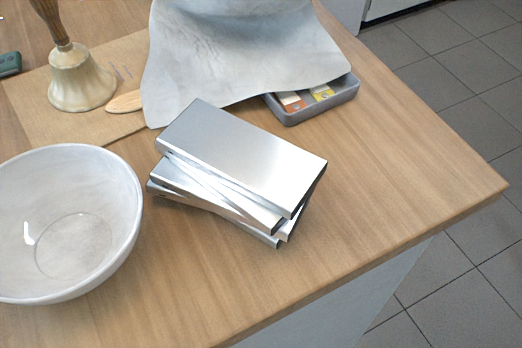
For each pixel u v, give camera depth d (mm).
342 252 406
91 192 414
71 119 496
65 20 615
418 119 511
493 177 462
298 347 660
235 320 367
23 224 394
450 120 1814
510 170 1661
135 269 393
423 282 1383
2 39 587
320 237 415
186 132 394
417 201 442
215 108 412
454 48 2104
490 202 470
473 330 1296
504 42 2139
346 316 665
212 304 375
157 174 402
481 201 447
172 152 389
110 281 385
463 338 1281
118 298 376
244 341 473
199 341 356
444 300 1349
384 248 410
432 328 1297
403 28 2193
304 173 368
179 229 418
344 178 458
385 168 467
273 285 386
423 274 1400
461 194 448
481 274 1403
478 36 2164
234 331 362
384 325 1300
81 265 385
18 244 385
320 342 725
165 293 380
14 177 387
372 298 660
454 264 1423
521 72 2007
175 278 388
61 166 404
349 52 584
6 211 386
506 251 1454
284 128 499
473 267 1418
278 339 550
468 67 2020
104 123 493
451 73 1995
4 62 532
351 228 422
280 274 392
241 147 384
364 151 481
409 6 2119
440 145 488
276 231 366
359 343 1267
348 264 399
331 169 465
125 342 354
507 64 2038
